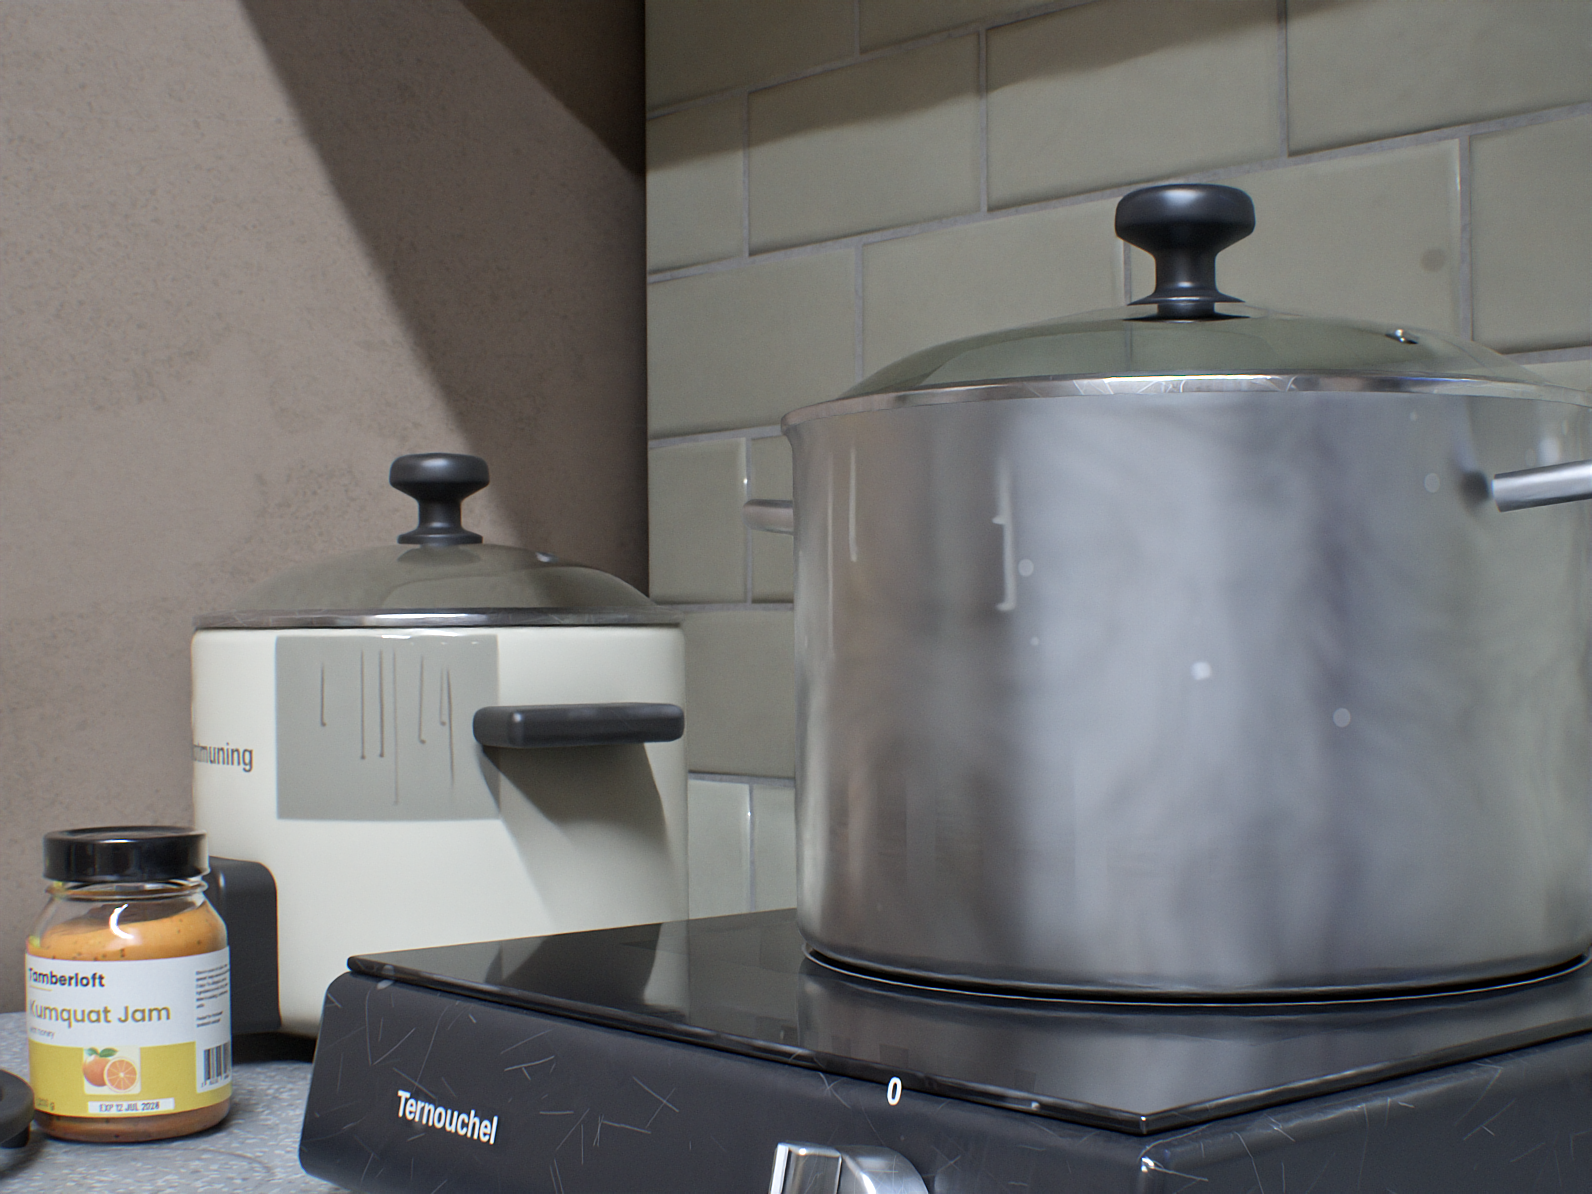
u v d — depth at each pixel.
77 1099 0.696
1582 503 0.586
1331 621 0.539
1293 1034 0.501
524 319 1.111
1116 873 0.542
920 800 0.569
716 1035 0.514
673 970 0.603
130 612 0.982
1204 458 0.538
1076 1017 0.526
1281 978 0.537
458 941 0.815
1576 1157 0.502
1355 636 0.540
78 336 0.968
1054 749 0.548
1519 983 0.562
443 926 0.814
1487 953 0.553
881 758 0.579
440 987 0.597
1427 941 0.545
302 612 0.826
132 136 0.984
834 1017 0.530
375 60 1.060
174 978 0.702
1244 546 0.538
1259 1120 0.439
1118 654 0.542
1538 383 0.563
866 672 0.584
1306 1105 0.450
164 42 0.994
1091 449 0.544
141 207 0.987
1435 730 0.546
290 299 1.032
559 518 1.122
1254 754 0.537
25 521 0.953
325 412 1.043
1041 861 0.549
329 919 0.816
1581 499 0.539
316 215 1.040
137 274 0.986
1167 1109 0.428
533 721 0.790
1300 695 0.538
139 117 0.986
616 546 1.144
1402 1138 0.462
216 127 1.009
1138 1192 0.417
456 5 1.088
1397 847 0.542
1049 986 0.550
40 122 0.958
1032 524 0.550
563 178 1.125
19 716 0.951
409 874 0.813
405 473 0.890
